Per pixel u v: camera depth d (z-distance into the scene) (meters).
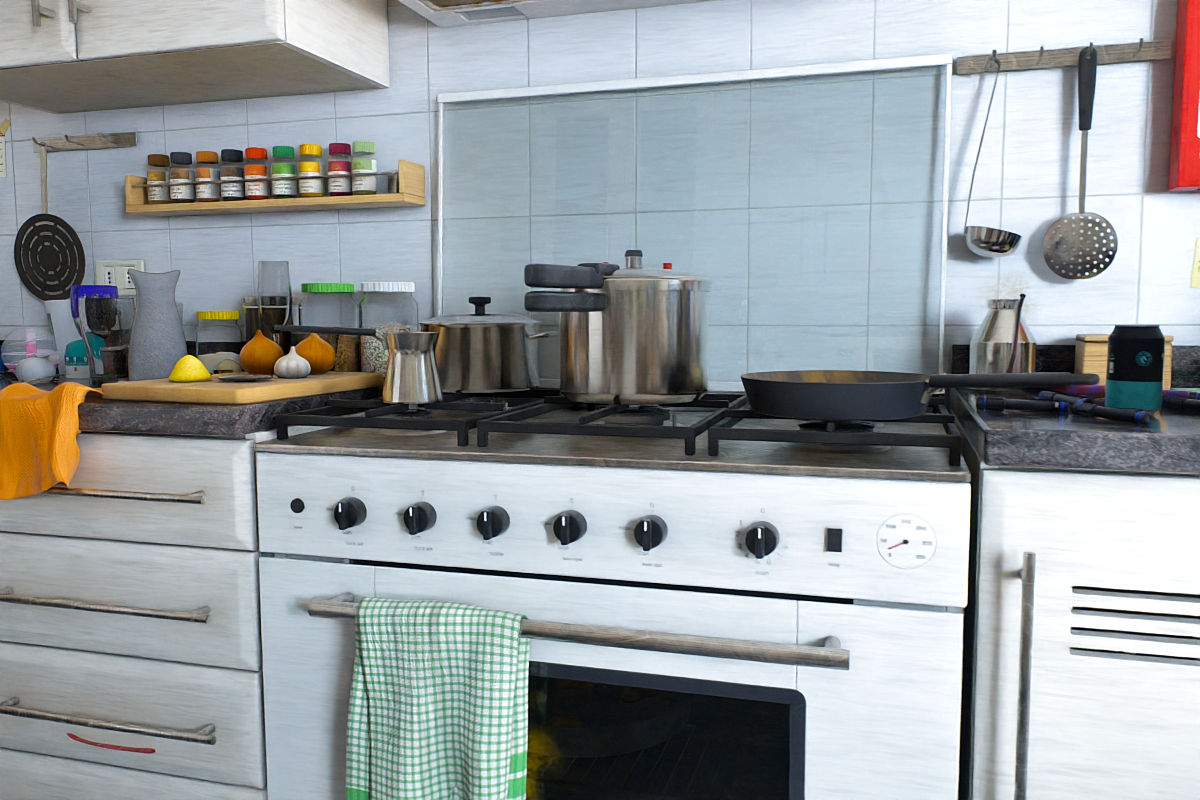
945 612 1.048
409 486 1.230
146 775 1.404
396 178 1.840
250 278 1.967
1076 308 1.526
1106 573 0.999
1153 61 1.464
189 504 1.331
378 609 1.175
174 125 1.986
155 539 1.358
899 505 1.055
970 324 1.574
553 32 1.733
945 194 1.530
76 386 1.347
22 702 1.454
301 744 1.308
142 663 1.386
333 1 1.647
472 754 1.138
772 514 1.097
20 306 2.148
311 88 1.839
